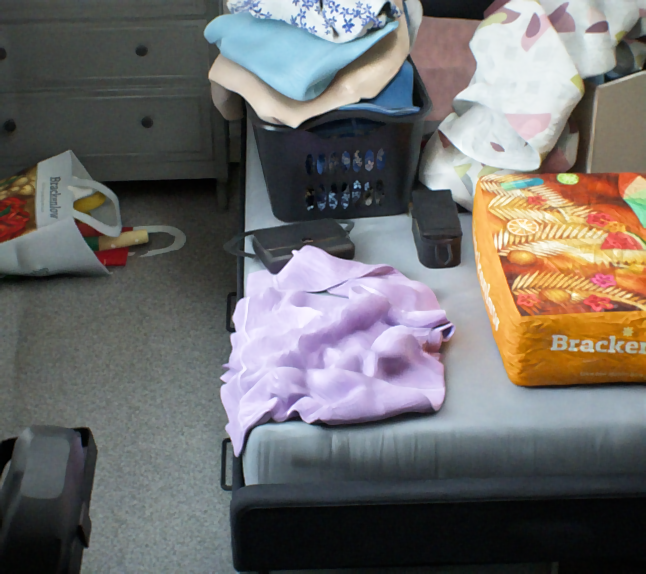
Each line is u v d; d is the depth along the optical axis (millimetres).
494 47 3396
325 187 3355
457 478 2816
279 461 2798
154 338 3885
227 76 3386
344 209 3398
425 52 4044
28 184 4173
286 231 3292
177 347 3849
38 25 4115
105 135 4288
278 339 2950
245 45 3370
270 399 2827
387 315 3043
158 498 3359
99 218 4376
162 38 4143
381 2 3277
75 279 4130
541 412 2815
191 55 4171
